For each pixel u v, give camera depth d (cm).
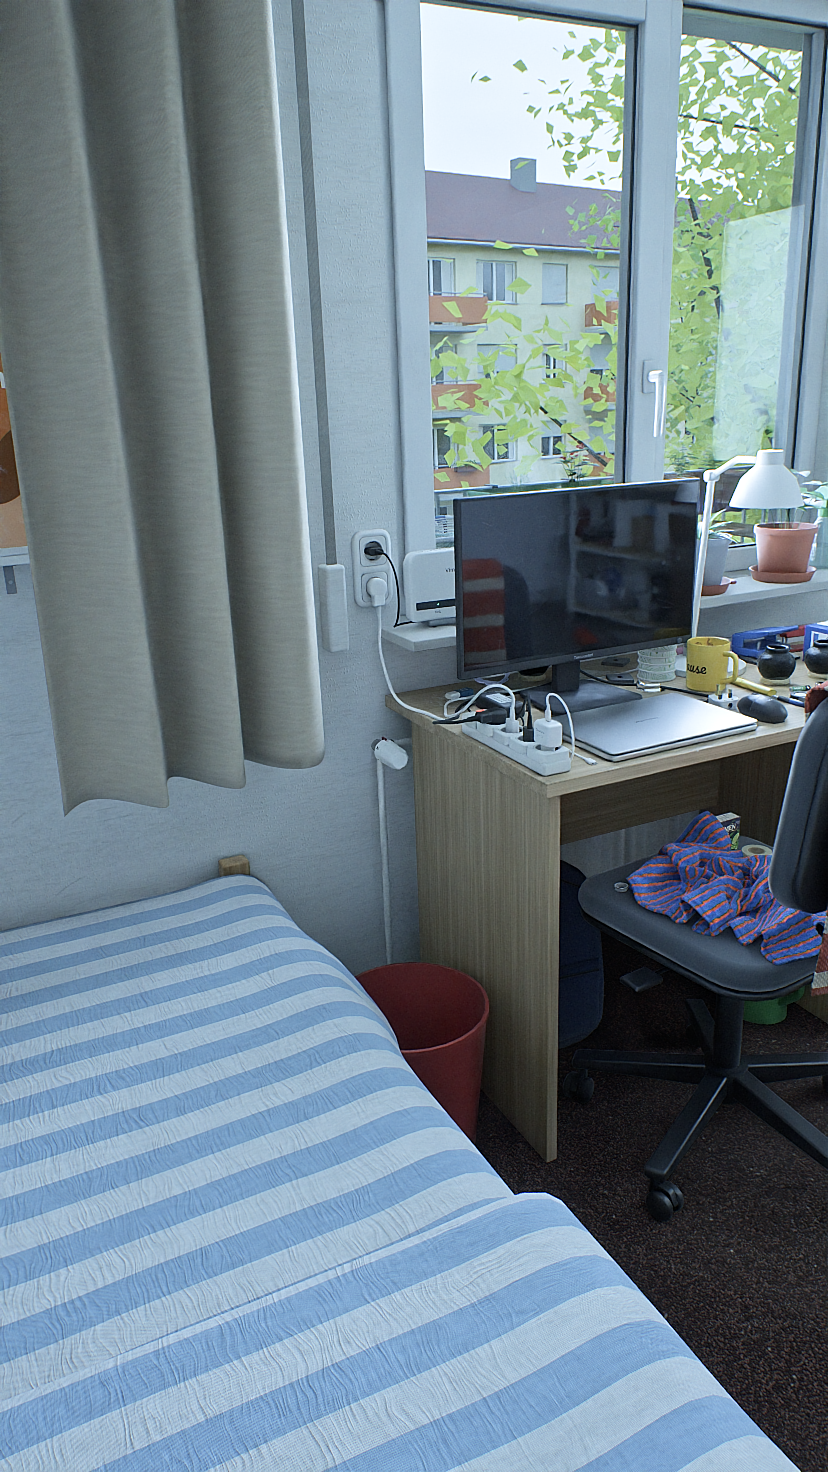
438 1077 169.4
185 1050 141.7
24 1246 109.3
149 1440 84.6
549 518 183.7
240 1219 111.9
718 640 204.6
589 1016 209.1
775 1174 177.8
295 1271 104.9
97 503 149.7
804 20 219.5
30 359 147.4
